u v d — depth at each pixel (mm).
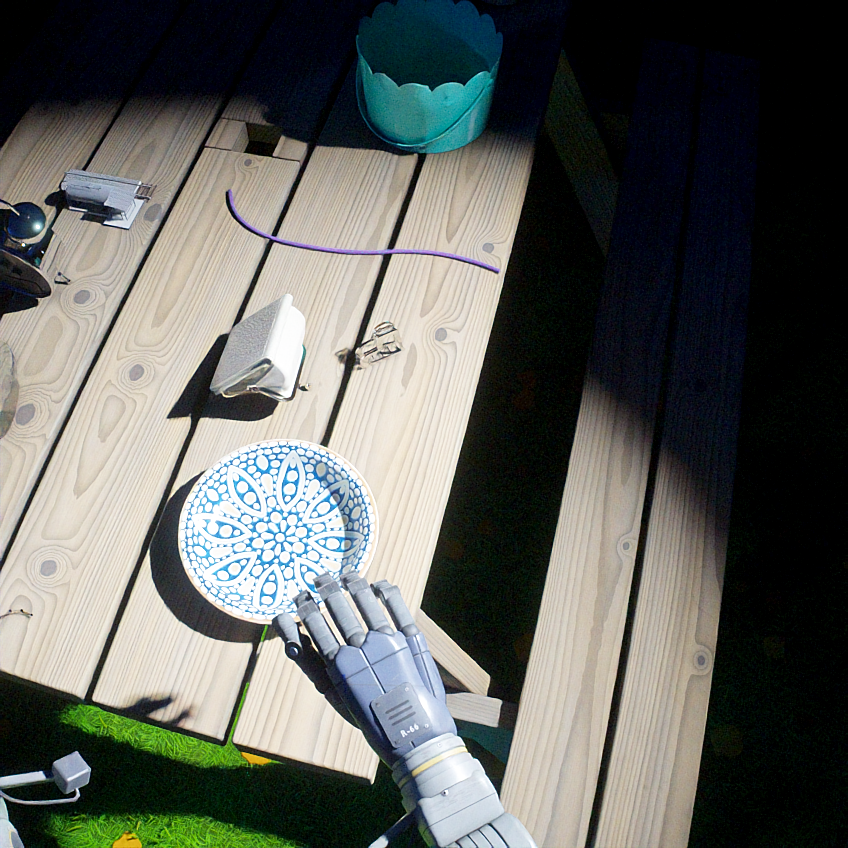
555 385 1997
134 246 1227
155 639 965
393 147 1312
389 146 1313
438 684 757
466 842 695
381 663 743
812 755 1602
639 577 1324
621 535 1346
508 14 1461
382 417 1095
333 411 1125
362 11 1467
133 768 1605
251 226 1235
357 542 999
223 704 931
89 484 1055
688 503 1370
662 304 1549
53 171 1301
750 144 1738
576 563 1326
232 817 1565
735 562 1794
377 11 1284
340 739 913
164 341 1151
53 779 778
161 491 1055
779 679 1676
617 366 1489
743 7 2651
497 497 1869
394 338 1137
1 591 989
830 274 2145
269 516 1028
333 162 1299
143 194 1274
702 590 1302
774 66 2516
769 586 1767
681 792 1164
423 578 1000
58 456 1073
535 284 2130
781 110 2425
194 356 1140
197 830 1553
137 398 1111
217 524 1022
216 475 1027
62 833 1543
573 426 1947
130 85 1394
